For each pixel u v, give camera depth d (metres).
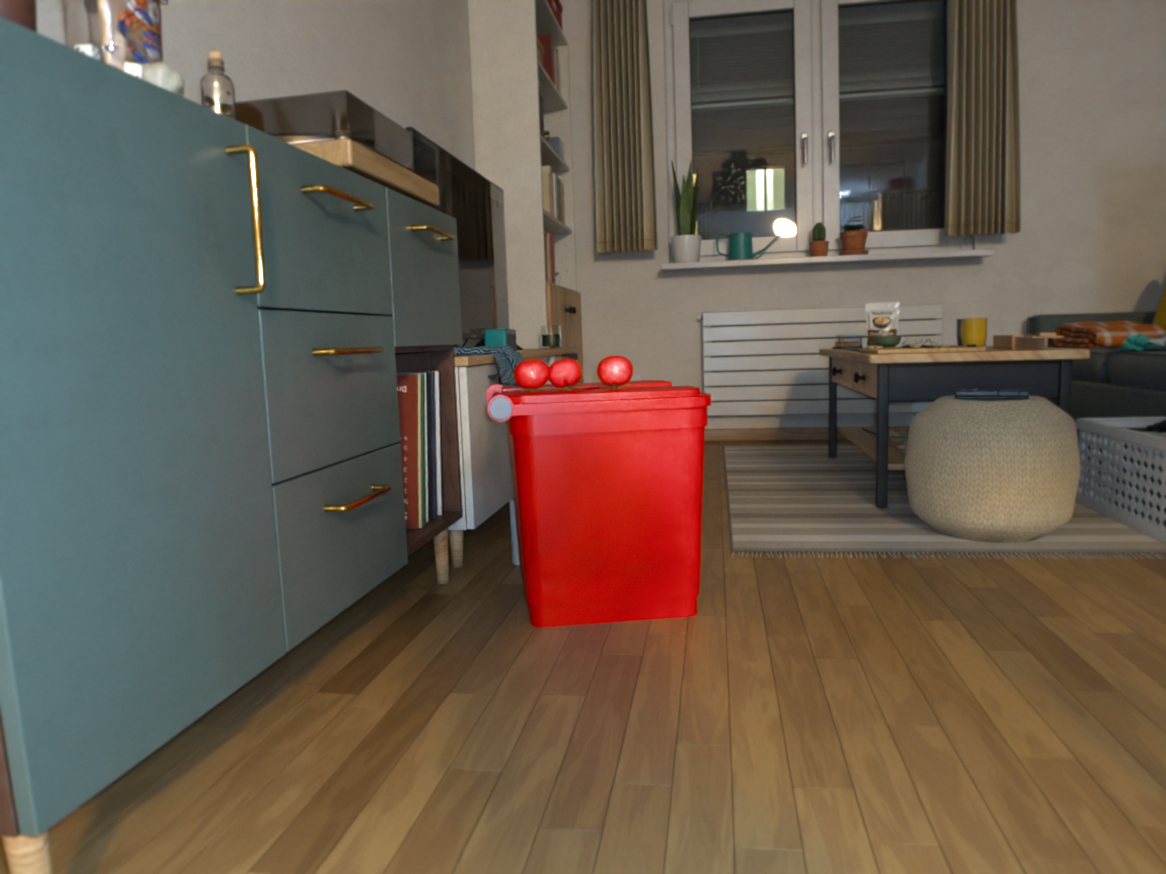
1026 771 0.927
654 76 3.878
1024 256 3.695
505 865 0.799
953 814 0.852
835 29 3.712
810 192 3.824
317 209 1.110
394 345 1.376
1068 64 3.560
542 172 3.549
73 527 0.674
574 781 0.952
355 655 1.370
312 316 1.094
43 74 0.643
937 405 1.993
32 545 0.631
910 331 3.754
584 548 1.459
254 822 0.884
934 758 0.968
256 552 0.951
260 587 0.958
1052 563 1.746
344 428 1.185
